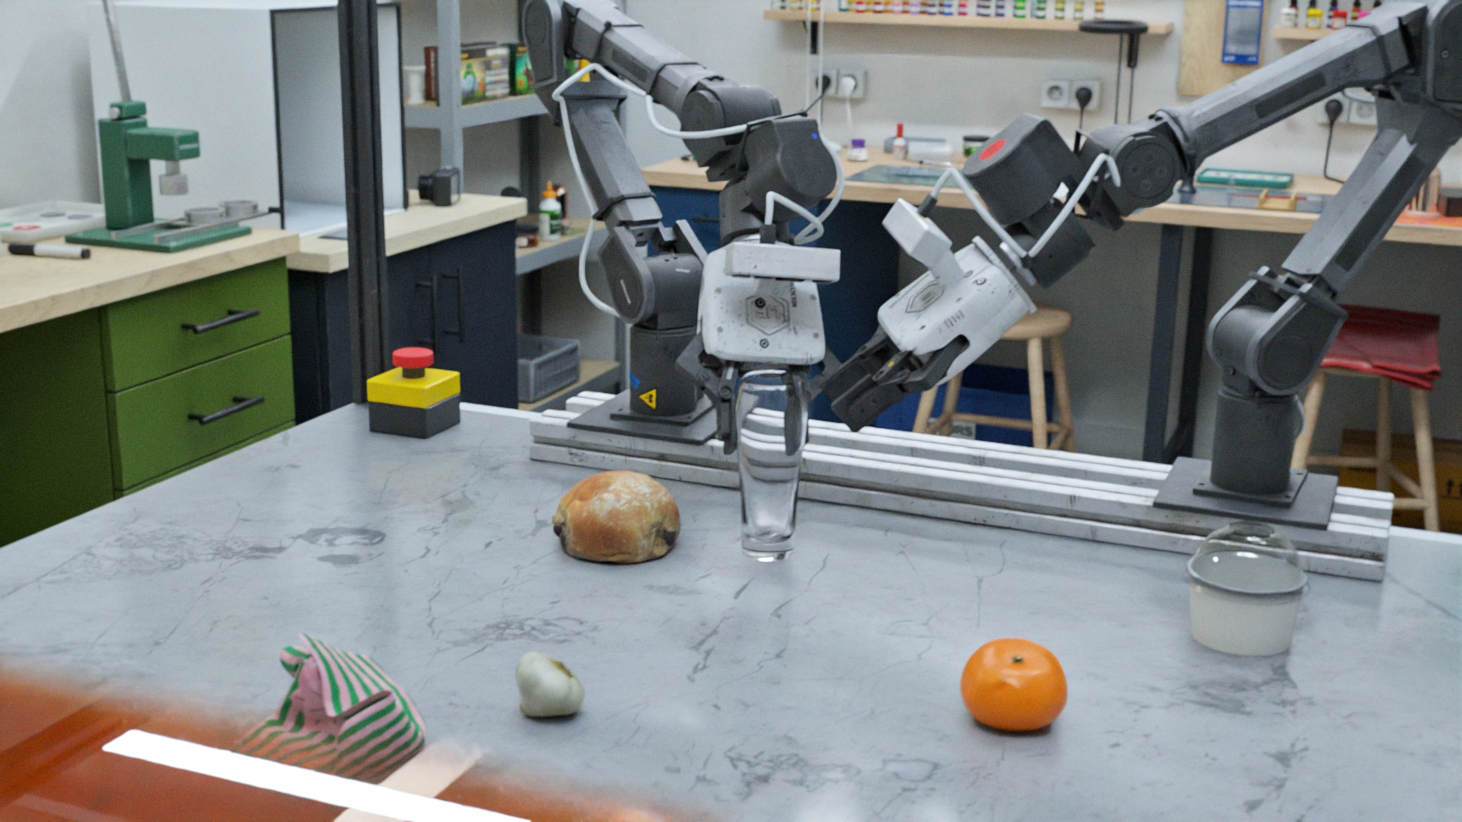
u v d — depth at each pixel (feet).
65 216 9.552
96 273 8.049
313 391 9.842
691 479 5.197
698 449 5.163
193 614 4.145
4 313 7.339
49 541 4.618
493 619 4.147
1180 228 11.577
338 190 11.145
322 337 9.735
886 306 4.572
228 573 4.412
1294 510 4.562
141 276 8.118
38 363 8.270
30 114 9.998
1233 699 3.772
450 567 4.480
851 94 14.391
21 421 8.404
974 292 4.309
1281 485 4.651
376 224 5.871
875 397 4.414
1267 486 4.632
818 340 4.668
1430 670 3.938
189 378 8.632
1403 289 13.234
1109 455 14.414
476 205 11.273
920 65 14.236
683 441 5.136
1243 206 11.498
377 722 3.252
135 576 4.380
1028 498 4.796
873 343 4.569
